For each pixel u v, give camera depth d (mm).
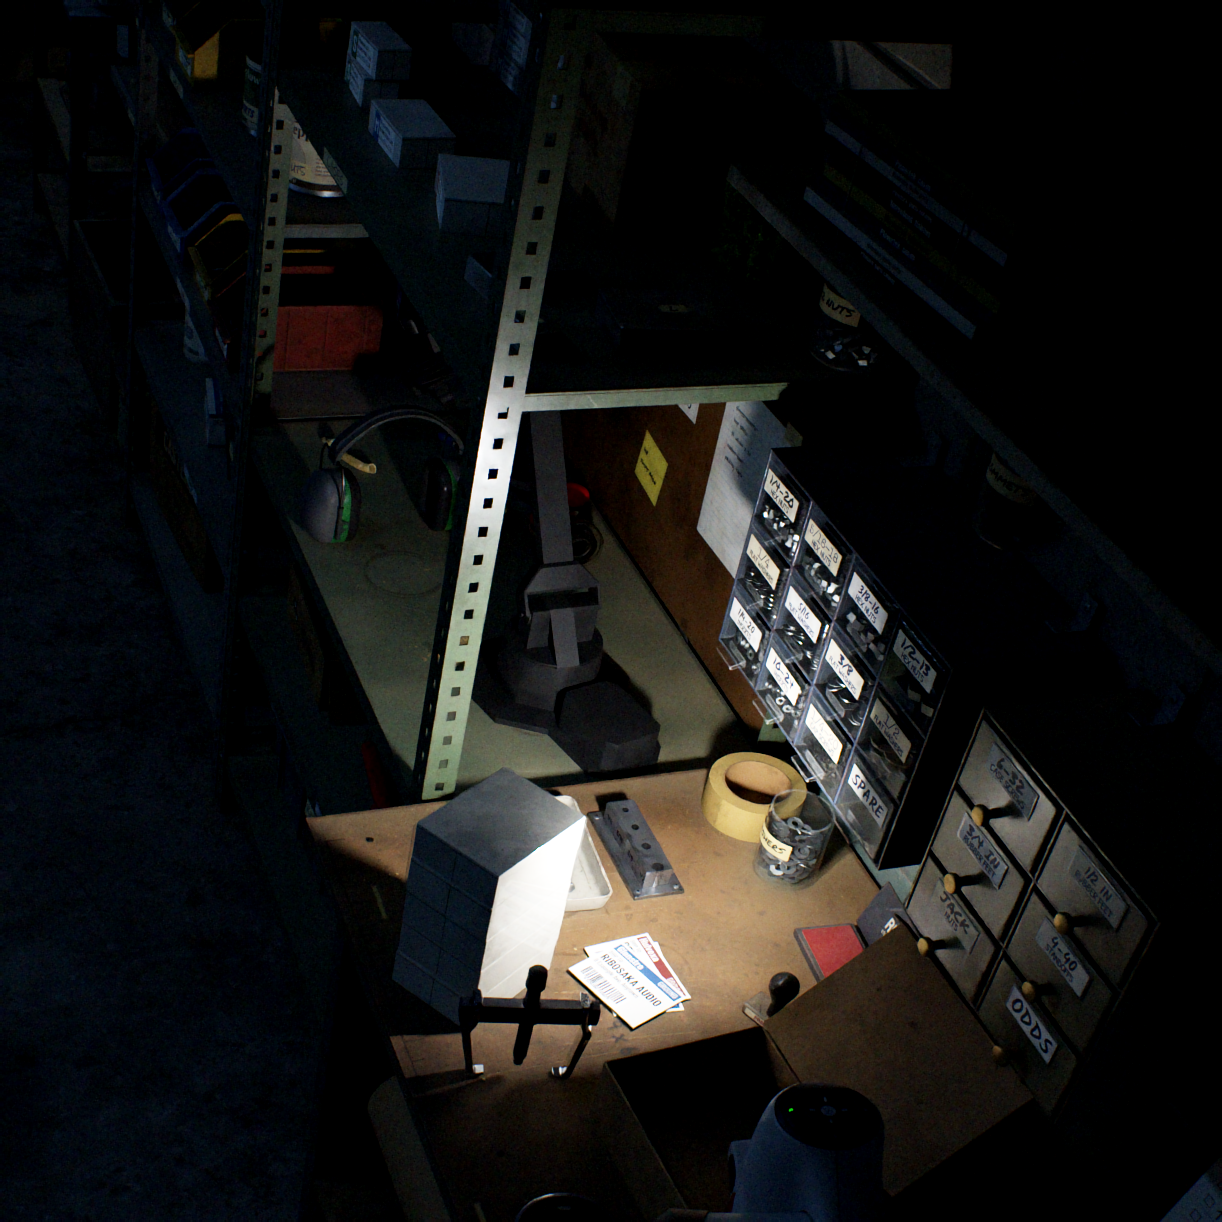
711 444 2457
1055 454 1404
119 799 3318
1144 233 1511
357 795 2701
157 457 3779
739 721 2502
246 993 3004
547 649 2395
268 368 2831
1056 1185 1874
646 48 2210
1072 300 1518
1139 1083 1629
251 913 3147
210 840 3271
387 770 2755
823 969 2050
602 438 2782
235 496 2973
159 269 4564
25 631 3656
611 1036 1942
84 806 3290
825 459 1981
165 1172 2707
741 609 2071
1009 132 1613
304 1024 2971
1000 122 1630
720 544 2459
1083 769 1615
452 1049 1894
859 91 1637
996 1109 1709
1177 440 1455
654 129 2136
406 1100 1858
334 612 2523
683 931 2083
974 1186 1857
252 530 3010
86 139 4422
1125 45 1674
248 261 2748
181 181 3370
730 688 2472
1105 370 1536
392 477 2819
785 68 2229
